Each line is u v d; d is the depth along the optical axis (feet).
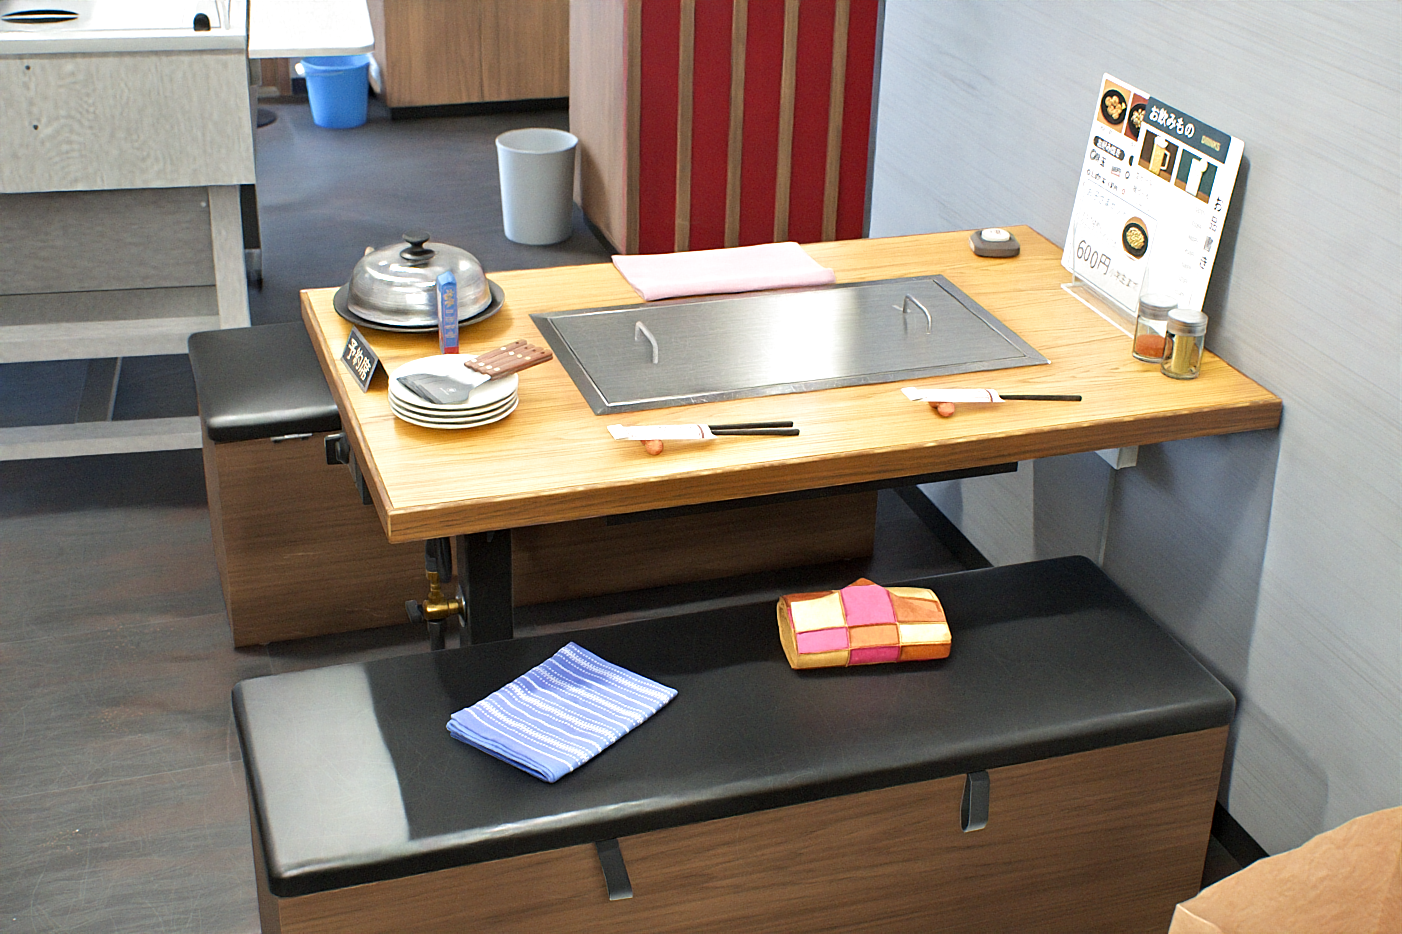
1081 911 7.852
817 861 7.254
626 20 14.552
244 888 8.505
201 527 11.552
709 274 9.164
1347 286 7.566
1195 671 7.742
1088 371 8.248
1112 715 7.440
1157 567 9.221
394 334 8.430
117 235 11.966
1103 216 9.046
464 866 6.722
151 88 10.294
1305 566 8.062
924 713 7.404
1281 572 8.235
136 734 9.563
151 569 11.073
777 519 11.080
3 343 11.237
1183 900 8.025
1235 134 8.169
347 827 6.667
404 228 16.580
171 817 8.958
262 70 20.388
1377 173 7.308
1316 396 7.846
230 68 10.331
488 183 17.783
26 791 9.112
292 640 10.407
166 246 12.061
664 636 7.876
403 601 10.514
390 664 7.637
